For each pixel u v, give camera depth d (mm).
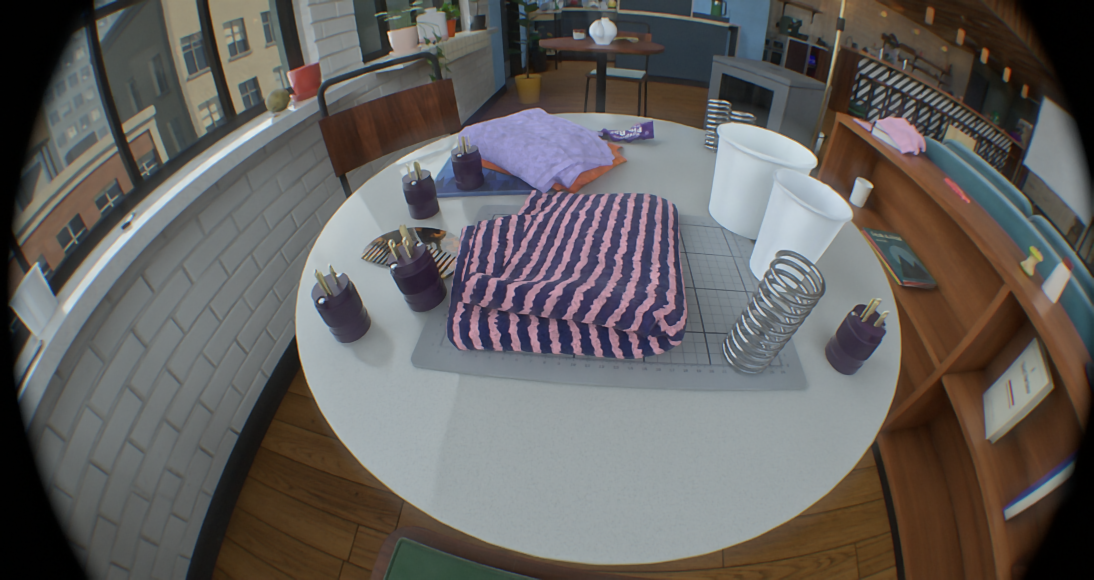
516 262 294
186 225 621
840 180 1187
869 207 1130
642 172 471
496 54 3182
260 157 857
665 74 3994
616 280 260
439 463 202
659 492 187
